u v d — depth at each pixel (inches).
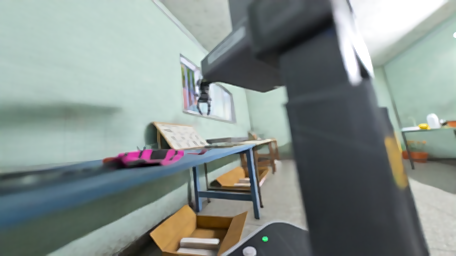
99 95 31.91
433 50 85.24
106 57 34.59
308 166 9.16
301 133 9.48
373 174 6.94
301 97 9.43
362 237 7.22
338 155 7.97
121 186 9.51
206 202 58.54
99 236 27.96
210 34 75.18
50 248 22.39
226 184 68.13
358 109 7.34
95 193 8.23
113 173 12.12
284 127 151.40
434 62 85.86
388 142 7.09
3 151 20.11
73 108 27.60
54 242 22.85
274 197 58.55
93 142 29.54
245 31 13.04
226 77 19.48
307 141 9.20
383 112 16.27
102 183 8.90
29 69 23.47
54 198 6.83
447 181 61.89
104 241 28.53
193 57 72.08
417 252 6.35
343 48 8.14
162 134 40.01
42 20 25.77
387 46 98.24
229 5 15.36
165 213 42.30
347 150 7.67
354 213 7.46
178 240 33.91
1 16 21.85
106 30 35.63
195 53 74.61
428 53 88.28
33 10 24.97
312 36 9.34
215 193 49.81
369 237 7.03
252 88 24.57
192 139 49.43
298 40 9.64
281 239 23.95
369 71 16.25
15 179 8.39
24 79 22.84
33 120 22.97
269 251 21.63
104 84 33.21
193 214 42.01
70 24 29.34
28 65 23.45
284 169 105.53
